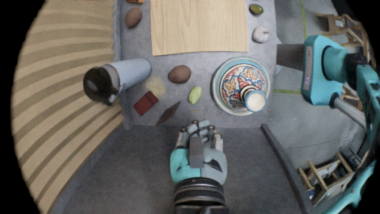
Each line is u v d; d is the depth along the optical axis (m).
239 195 0.242
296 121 1.411
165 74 0.449
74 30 0.180
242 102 0.349
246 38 0.367
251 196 0.235
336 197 1.035
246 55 0.401
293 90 1.261
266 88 0.398
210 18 0.352
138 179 0.284
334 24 0.564
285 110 1.369
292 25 0.965
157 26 0.371
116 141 0.424
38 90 0.112
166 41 0.392
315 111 1.325
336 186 0.925
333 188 0.935
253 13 0.336
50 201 0.088
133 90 0.482
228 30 0.363
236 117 0.494
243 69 0.356
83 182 0.230
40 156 0.108
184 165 0.148
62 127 0.196
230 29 0.361
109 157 0.344
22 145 0.060
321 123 1.384
